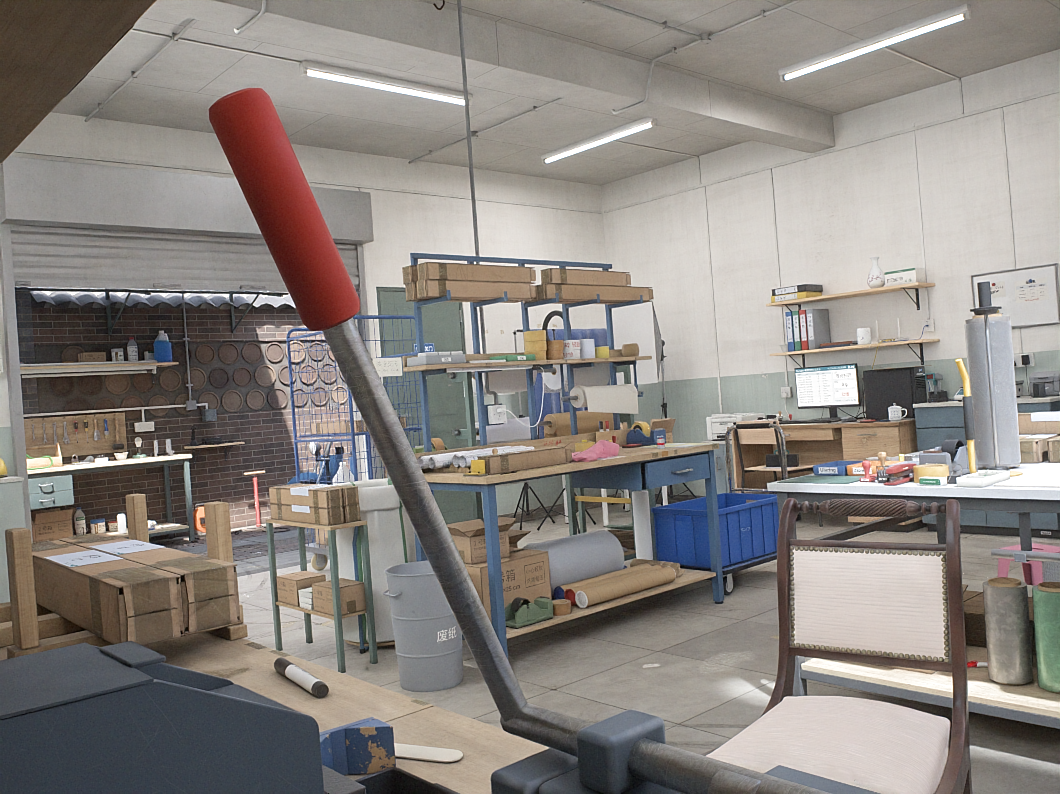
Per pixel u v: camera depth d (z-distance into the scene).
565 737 0.449
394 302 7.379
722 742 2.828
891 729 1.602
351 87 5.725
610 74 5.461
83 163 5.619
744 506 4.864
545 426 4.942
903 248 6.774
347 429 6.081
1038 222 6.068
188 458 8.328
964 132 6.395
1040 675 2.598
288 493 4.162
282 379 9.627
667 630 4.180
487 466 3.725
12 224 5.497
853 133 7.016
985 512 5.843
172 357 8.877
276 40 4.908
